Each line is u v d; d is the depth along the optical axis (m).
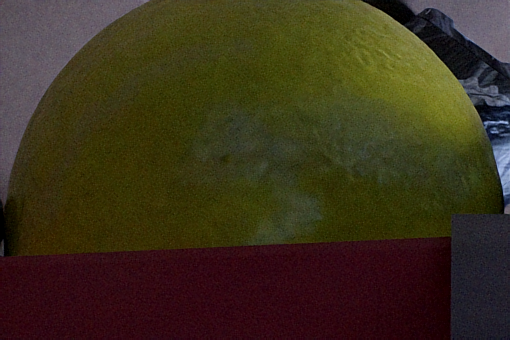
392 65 0.147
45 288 0.103
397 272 0.103
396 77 0.146
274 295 0.100
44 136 0.150
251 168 0.137
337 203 0.137
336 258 0.106
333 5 0.153
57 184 0.145
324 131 0.138
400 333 0.092
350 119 0.140
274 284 0.102
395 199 0.140
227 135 0.137
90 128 0.144
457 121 0.150
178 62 0.142
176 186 0.138
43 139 0.150
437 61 0.158
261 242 0.133
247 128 0.138
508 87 0.395
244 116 0.138
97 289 0.102
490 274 0.083
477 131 0.155
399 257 0.106
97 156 0.142
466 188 0.147
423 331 0.093
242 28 0.145
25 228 0.148
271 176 0.137
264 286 0.101
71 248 0.142
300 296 0.099
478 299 0.074
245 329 0.094
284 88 0.140
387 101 0.143
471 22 0.460
